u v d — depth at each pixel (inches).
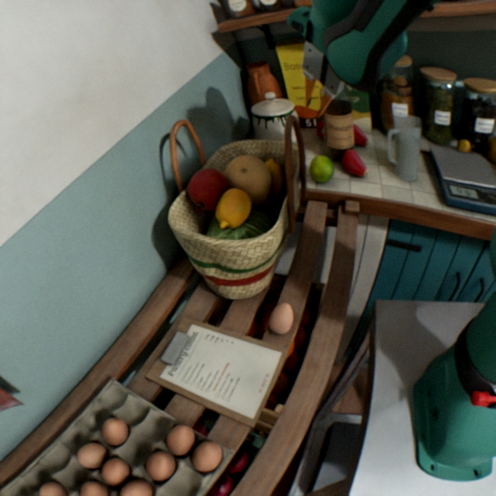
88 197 19.05
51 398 20.44
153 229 23.57
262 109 25.03
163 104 22.18
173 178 24.23
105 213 20.13
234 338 17.02
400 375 7.19
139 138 21.00
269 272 17.08
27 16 14.53
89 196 19.08
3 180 15.66
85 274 20.01
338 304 13.23
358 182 16.96
